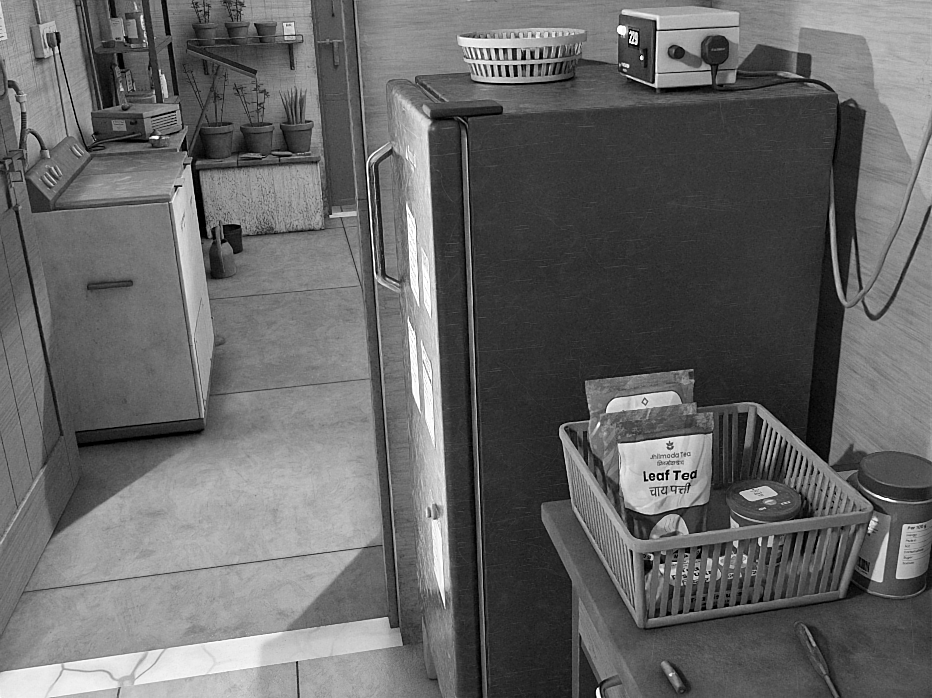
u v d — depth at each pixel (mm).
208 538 2894
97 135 4395
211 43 5774
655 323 1541
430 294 1525
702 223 1497
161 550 2844
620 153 1436
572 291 1498
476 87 1674
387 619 2512
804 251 1545
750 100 1444
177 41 5866
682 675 1088
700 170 1467
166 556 2814
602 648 1342
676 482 1219
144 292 3320
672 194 1472
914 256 1439
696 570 1181
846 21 1548
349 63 1990
